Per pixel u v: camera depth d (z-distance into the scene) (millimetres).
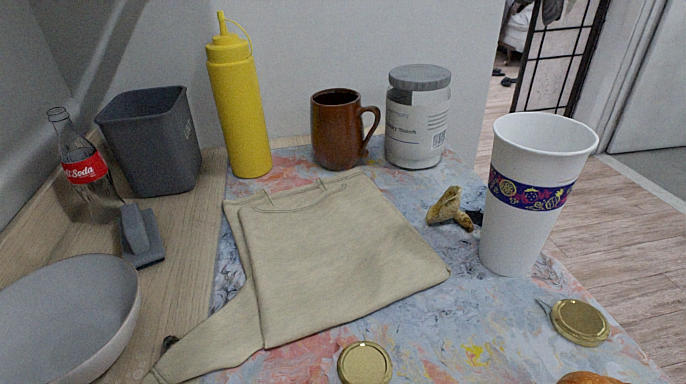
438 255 416
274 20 623
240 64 513
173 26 601
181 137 556
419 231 487
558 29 2066
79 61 604
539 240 377
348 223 494
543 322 364
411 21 663
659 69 2018
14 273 420
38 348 364
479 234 475
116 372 349
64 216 533
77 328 384
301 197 563
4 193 446
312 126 585
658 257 1612
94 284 404
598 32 2187
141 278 449
